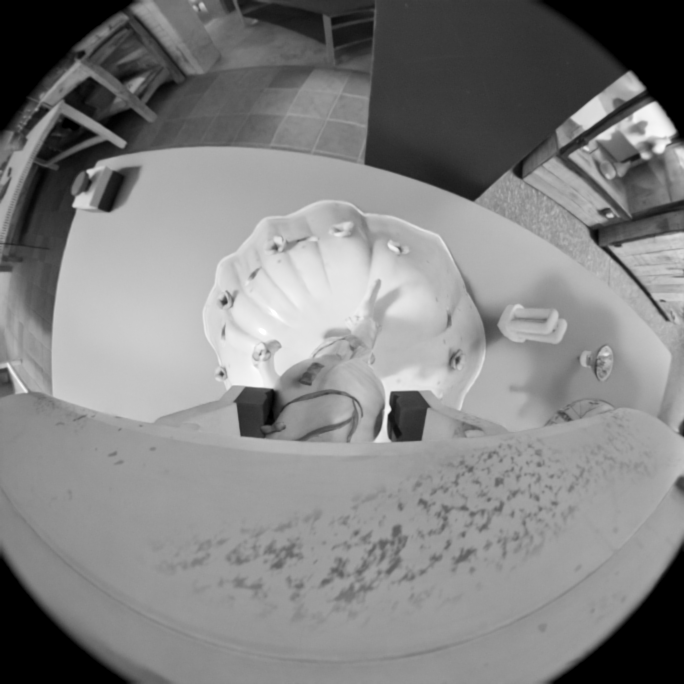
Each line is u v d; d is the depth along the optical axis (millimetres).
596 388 293
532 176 881
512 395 300
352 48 892
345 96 950
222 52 899
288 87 949
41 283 1118
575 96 68
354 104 956
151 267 300
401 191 280
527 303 287
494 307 290
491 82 110
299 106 965
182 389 315
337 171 280
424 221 283
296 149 996
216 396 314
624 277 974
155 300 305
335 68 924
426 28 77
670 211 300
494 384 299
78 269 305
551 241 1000
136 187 288
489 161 221
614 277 975
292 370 96
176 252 297
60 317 316
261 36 877
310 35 744
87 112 683
